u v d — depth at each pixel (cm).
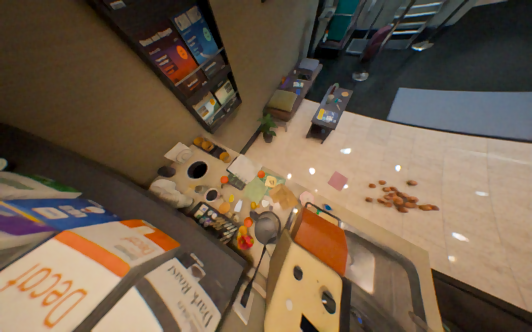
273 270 48.6
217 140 132.1
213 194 82.9
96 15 56.2
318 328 33.6
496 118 209.6
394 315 66.4
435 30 277.1
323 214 78.1
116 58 61.1
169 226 33.8
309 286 36.1
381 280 74.3
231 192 86.4
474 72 249.5
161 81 73.7
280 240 64.3
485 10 309.3
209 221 72.9
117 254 23.9
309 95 259.7
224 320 40.6
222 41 86.3
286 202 81.8
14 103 52.8
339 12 262.5
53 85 54.9
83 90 58.6
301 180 181.2
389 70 273.7
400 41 304.7
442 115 217.8
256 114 182.8
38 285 23.2
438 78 252.0
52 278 23.3
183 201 73.4
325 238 40.1
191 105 84.0
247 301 48.4
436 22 285.9
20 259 24.8
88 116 61.5
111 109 64.7
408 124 215.4
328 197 169.4
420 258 69.7
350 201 166.4
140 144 77.8
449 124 209.6
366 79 268.8
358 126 219.5
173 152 87.7
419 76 258.8
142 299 21.1
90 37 56.3
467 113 216.2
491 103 220.5
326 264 40.0
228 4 91.1
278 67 181.7
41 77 53.4
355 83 266.4
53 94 55.5
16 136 47.1
